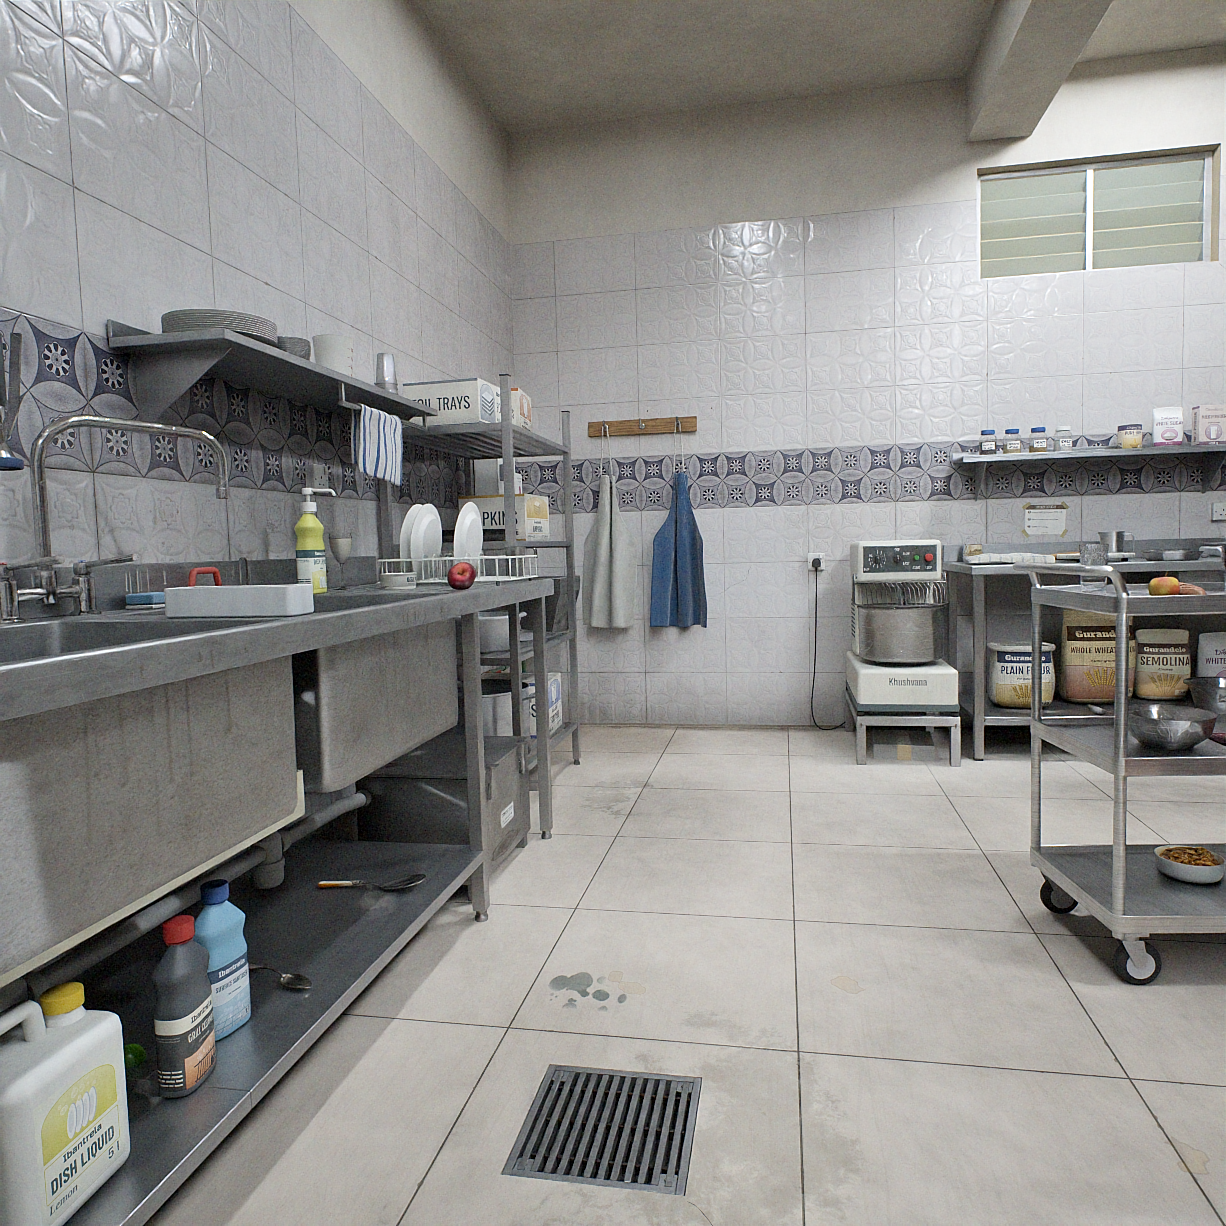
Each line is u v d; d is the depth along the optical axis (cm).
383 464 255.0
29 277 170.2
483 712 319.1
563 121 460.9
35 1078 100.0
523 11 365.7
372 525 311.4
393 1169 140.3
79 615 171.6
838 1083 159.3
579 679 487.6
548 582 289.5
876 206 439.5
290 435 260.1
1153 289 418.6
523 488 485.5
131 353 194.9
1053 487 433.6
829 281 446.5
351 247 299.0
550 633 385.1
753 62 409.4
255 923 189.1
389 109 330.0
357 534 300.3
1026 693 394.5
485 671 419.5
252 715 137.2
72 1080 104.7
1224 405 398.8
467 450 376.9
